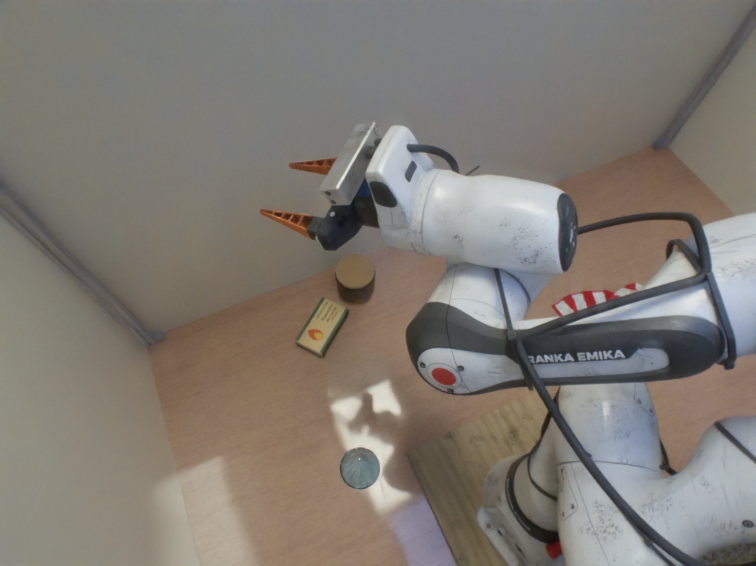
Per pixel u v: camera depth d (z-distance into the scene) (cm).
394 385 93.7
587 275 105.7
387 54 65.7
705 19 89.3
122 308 85.6
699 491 43.0
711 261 34.7
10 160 55.2
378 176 42.7
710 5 86.5
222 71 57.5
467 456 86.4
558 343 38.5
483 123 87.1
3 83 48.2
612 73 91.1
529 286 47.7
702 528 43.0
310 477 85.5
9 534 38.6
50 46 47.4
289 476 85.6
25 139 54.0
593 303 102.1
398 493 84.3
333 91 67.0
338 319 98.1
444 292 46.8
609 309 36.1
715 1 86.1
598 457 50.3
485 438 87.9
